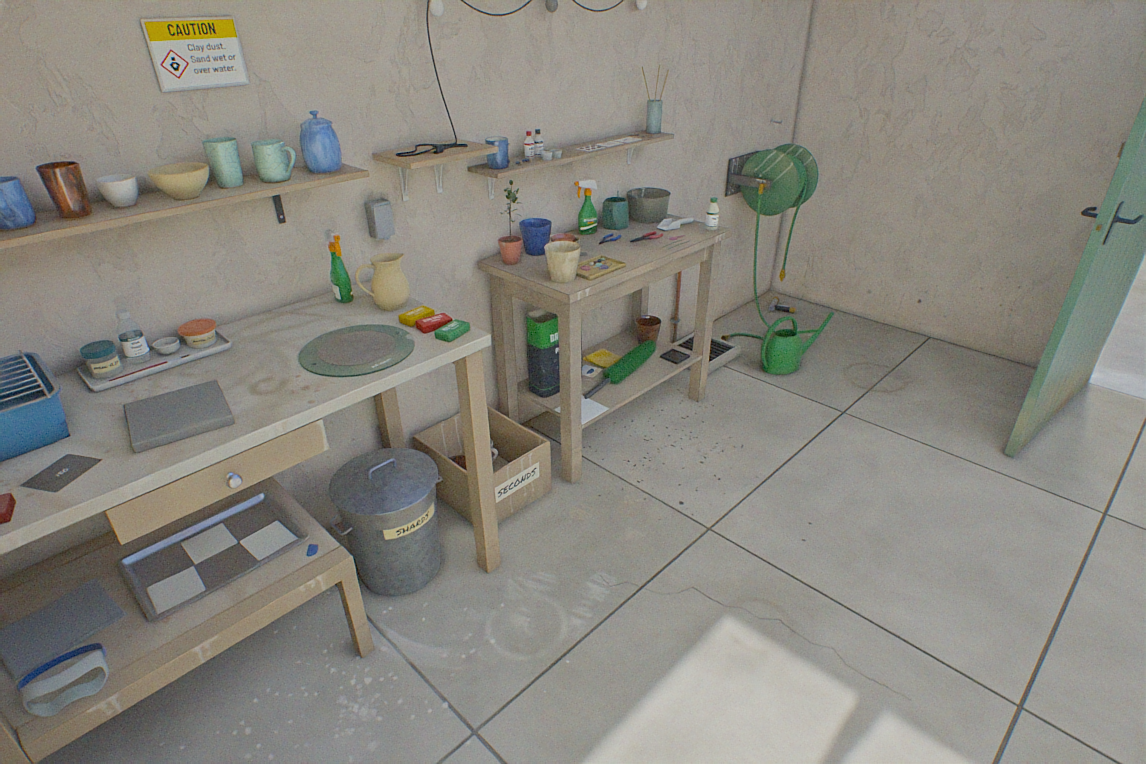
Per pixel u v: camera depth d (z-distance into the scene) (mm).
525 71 2418
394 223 2253
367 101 2039
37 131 1515
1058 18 2931
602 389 2858
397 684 1934
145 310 1803
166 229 1771
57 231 1441
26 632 1610
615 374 2873
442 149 2089
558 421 3118
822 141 3854
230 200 1668
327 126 1818
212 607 1681
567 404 2535
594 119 2749
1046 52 3002
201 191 1716
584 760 1735
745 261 4081
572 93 2615
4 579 1772
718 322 4034
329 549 1852
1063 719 1815
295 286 2082
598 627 2099
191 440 1445
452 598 2208
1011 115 3178
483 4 2204
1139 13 2747
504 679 1944
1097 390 3295
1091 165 3037
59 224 1476
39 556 1829
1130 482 2680
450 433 2740
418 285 2412
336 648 2044
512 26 2313
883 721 1817
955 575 2266
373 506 2013
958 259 3575
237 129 1808
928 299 3762
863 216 3846
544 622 2119
